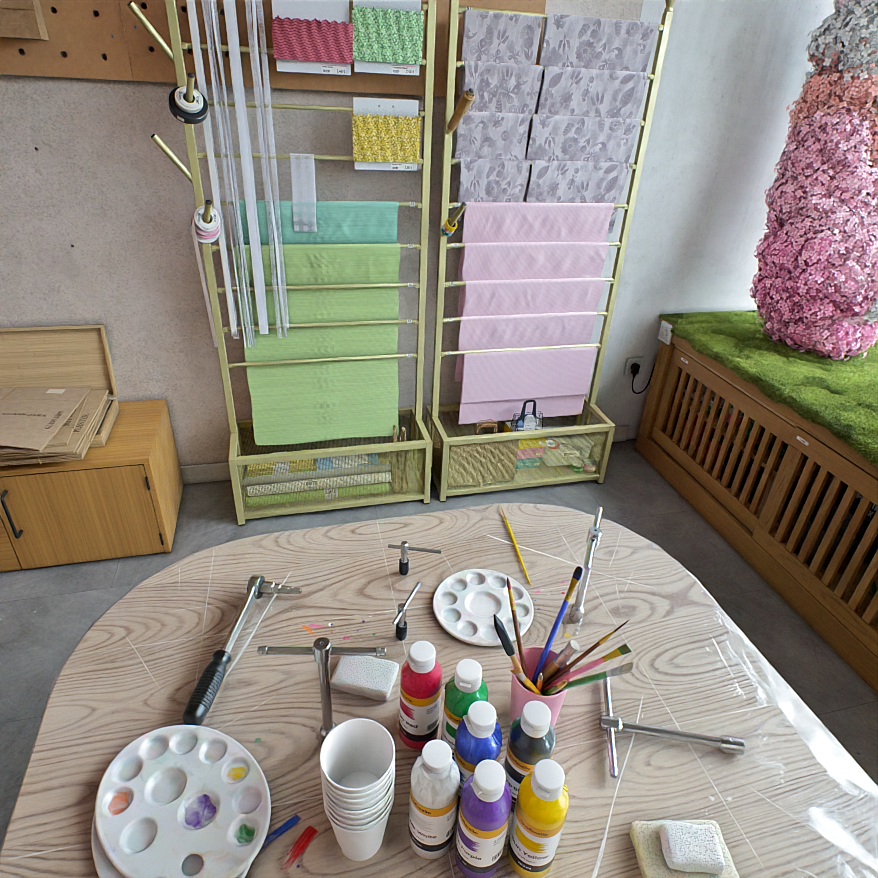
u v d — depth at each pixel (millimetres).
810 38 2252
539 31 1895
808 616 2020
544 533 1192
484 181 2087
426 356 2518
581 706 862
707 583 2169
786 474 2056
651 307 2675
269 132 1842
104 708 822
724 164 2420
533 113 2026
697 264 2623
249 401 2421
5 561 2016
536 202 2183
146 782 723
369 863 676
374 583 1051
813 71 2190
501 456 2476
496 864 660
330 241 2069
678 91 2229
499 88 1949
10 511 1931
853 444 1781
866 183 2070
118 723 805
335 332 2238
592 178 2175
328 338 2243
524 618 988
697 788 769
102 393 2135
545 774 609
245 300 2076
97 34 1705
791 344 2333
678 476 2645
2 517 1934
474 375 2462
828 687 1810
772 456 2141
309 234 2035
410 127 1921
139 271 2078
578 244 2285
